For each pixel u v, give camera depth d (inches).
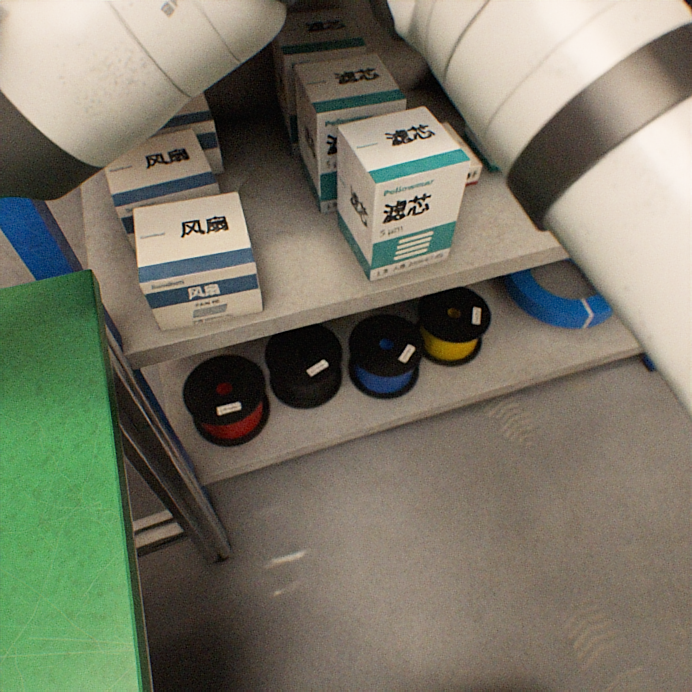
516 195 7.62
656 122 6.06
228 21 8.15
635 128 6.01
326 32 31.06
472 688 36.28
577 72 6.32
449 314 44.00
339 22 31.77
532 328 46.56
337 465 45.27
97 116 8.48
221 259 24.33
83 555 12.78
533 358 44.73
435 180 24.42
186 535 34.34
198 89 9.17
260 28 8.56
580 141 6.34
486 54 6.87
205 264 24.13
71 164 9.05
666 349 6.35
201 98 31.95
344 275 28.64
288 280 28.39
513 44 6.61
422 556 41.09
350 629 38.18
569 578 40.35
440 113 37.65
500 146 7.40
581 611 39.08
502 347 45.35
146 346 25.79
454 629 38.27
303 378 39.17
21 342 16.34
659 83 5.95
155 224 25.61
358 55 30.55
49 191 9.42
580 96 6.26
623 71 6.06
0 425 14.73
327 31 31.13
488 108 7.20
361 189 25.19
